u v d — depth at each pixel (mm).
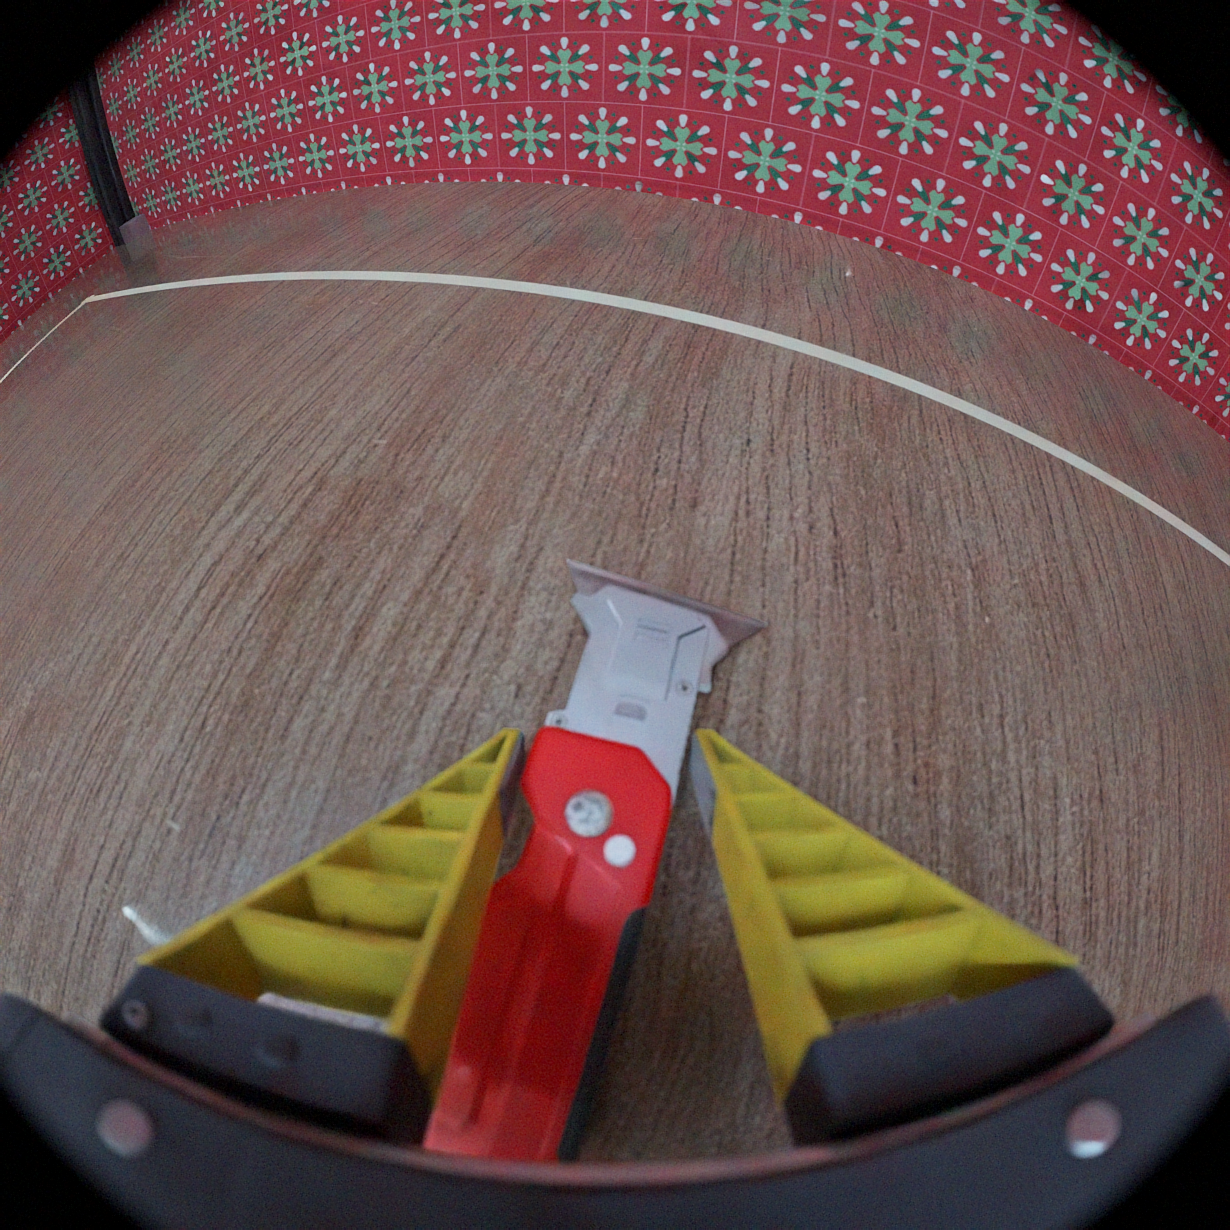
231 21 244
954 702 159
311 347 258
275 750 146
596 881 114
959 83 213
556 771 126
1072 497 214
